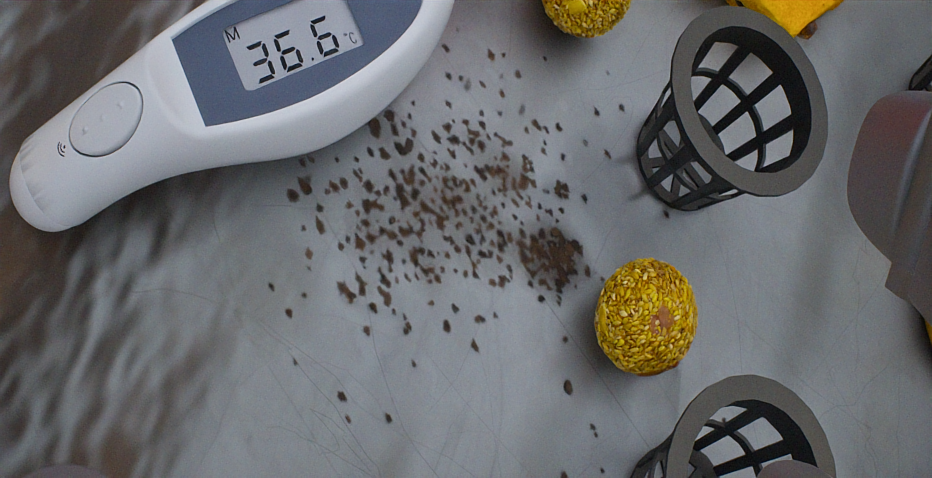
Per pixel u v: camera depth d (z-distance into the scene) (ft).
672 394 1.081
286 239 1.012
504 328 1.049
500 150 1.104
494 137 1.106
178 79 0.876
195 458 0.930
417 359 1.015
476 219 1.074
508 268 1.066
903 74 1.305
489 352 1.038
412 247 1.043
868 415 1.143
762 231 1.170
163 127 0.855
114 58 1.010
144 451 0.919
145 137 0.856
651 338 0.982
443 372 1.019
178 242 0.981
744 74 1.225
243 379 0.963
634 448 1.052
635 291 0.992
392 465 0.979
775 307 1.146
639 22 1.202
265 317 0.985
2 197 0.944
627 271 1.013
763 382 0.928
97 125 0.853
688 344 1.008
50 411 0.901
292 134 0.911
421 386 1.009
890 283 0.422
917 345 1.190
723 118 1.157
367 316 1.013
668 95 1.185
